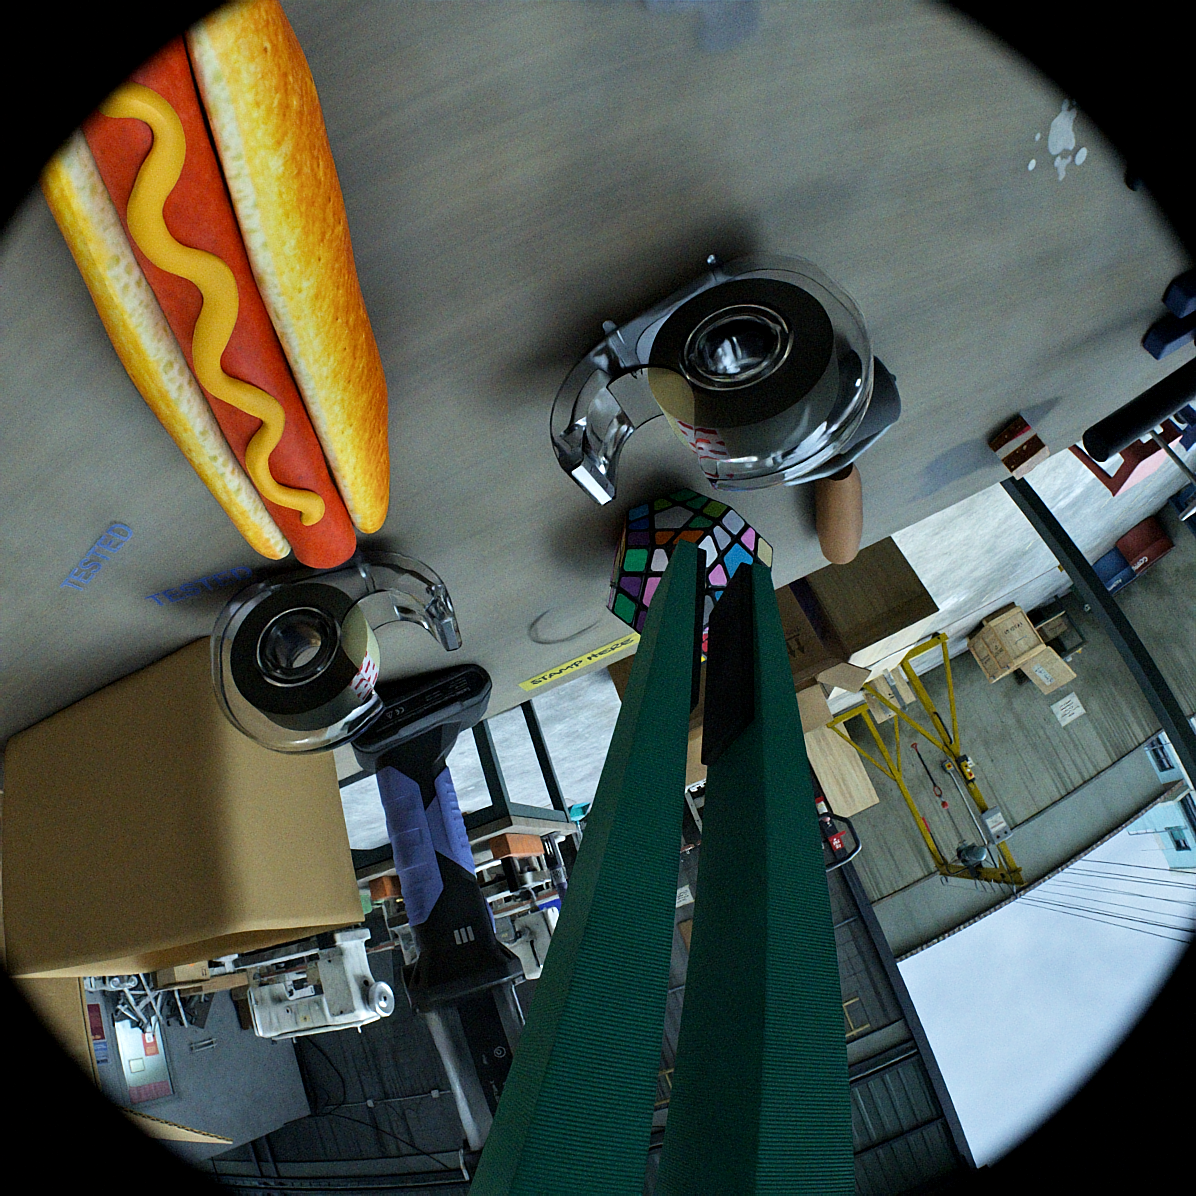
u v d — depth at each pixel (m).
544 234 0.145
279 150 0.075
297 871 0.227
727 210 0.154
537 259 0.151
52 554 0.165
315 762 0.280
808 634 1.700
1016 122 0.142
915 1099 4.988
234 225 0.083
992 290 0.216
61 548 0.165
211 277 0.081
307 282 0.096
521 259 0.149
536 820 1.578
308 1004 1.457
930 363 0.249
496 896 1.457
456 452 0.204
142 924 0.182
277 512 0.136
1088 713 6.154
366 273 0.137
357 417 0.130
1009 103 0.135
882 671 2.098
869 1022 5.550
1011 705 6.522
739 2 0.101
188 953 0.265
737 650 0.086
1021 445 0.324
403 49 0.094
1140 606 5.746
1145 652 1.160
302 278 0.095
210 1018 5.908
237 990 6.405
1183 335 0.269
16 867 0.202
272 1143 6.390
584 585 0.320
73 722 0.231
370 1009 1.424
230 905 0.182
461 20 0.092
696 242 0.161
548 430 0.211
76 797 0.213
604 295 0.169
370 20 0.086
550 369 0.187
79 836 0.204
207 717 0.218
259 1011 1.472
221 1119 5.093
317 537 0.146
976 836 6.056
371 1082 6.586
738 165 0.142
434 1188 5.673
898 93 0.129
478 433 0.200
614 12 0.099
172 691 0.228
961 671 6.886
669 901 0.054
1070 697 6.304
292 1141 6.364
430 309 0.153
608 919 0.051
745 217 0.158
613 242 0.154
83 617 0.196
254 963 1.505
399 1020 6.900
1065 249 0.202
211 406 0.109
